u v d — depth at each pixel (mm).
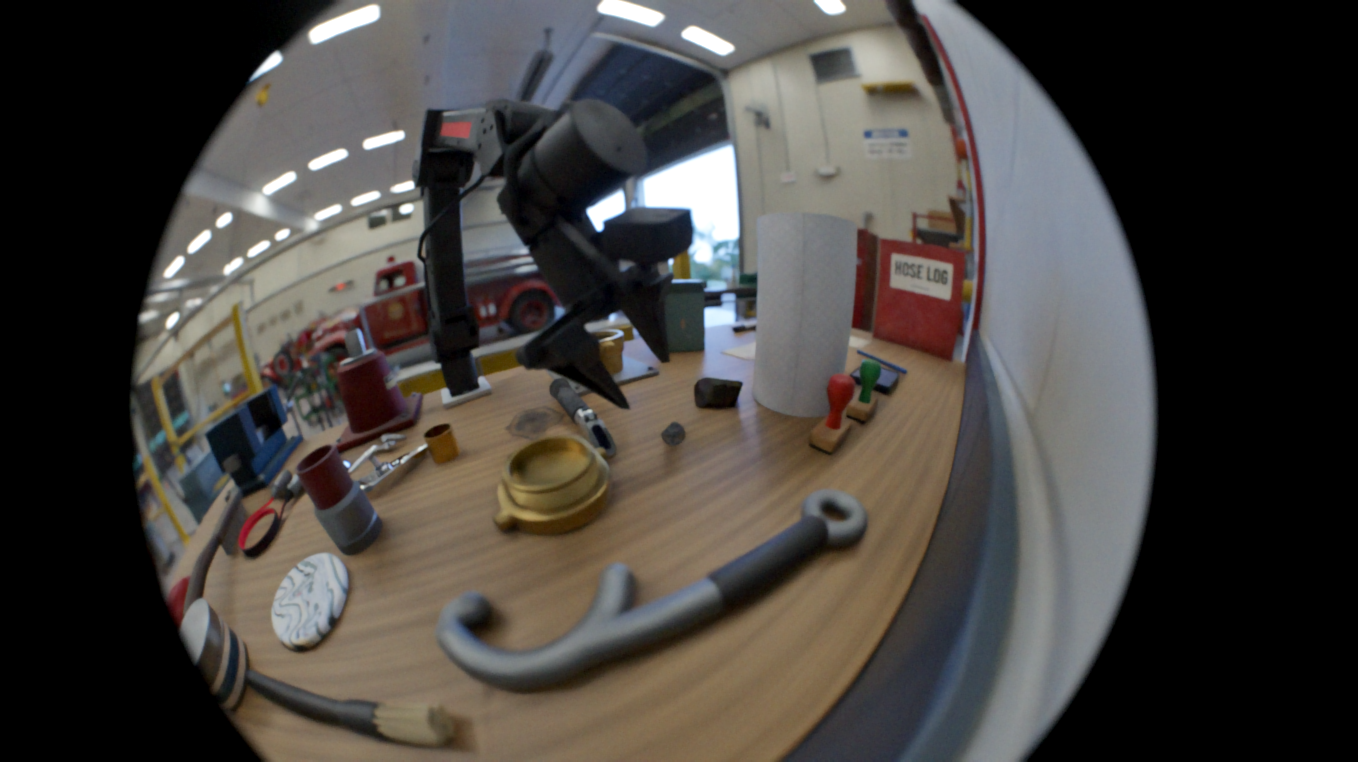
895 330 655
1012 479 64
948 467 211
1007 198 100
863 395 315
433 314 396
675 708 97
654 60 3495
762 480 242
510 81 3664
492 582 164
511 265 1558
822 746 50
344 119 2083
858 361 521
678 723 90
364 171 4704
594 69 3861
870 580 139
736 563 149
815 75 2600
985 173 212
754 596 149
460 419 390
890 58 1297
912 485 203
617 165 135
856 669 93
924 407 329
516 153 135
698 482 248
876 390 386
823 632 119
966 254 781
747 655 118
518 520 199
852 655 101
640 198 8525
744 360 539
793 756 60
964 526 82
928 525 161
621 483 254
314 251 6418
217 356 3795
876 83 1779
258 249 3840
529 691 103
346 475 169
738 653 119
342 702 51
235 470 173
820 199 4068
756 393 379
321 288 7286
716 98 4496
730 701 97
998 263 206
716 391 361
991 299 283
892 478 217
